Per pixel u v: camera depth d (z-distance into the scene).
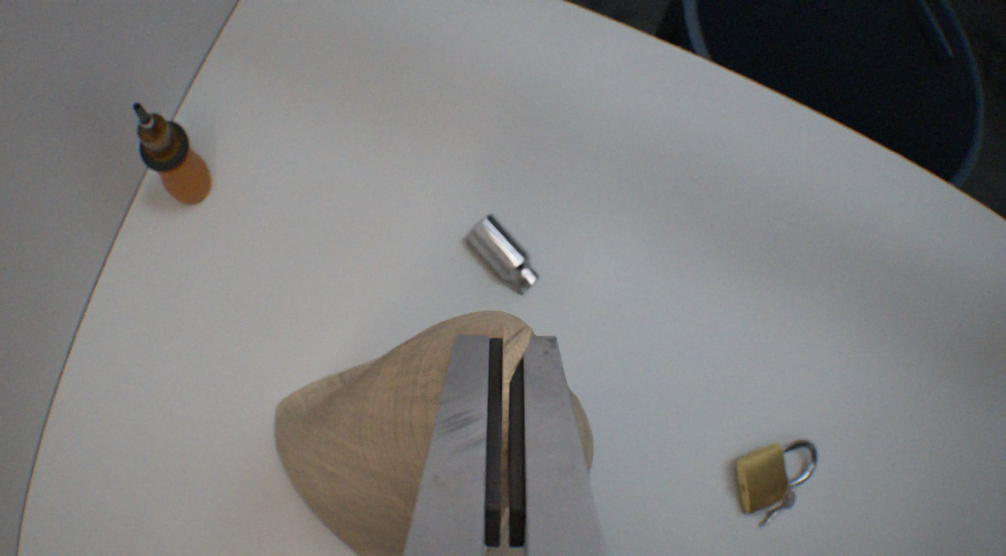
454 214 0.637
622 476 0.607
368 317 0.608
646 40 0.700
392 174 0.637
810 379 0.648
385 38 0.664
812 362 0.652
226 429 0.573
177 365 0.578
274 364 0.590
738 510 0.613
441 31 0.673
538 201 0.649
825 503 0.625
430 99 0.657
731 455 0.623
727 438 0.626
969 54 1.044
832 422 0.642
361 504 0.347
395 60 0.661
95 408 0.560
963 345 0.680
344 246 0.618
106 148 0.521
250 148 0.626
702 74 0.700
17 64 0.357
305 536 0.563
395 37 0.666
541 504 0.092
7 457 0.483
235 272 0.601
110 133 0.518
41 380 0.525
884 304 0.675
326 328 0.602
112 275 0.585
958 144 1.032
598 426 0.614
